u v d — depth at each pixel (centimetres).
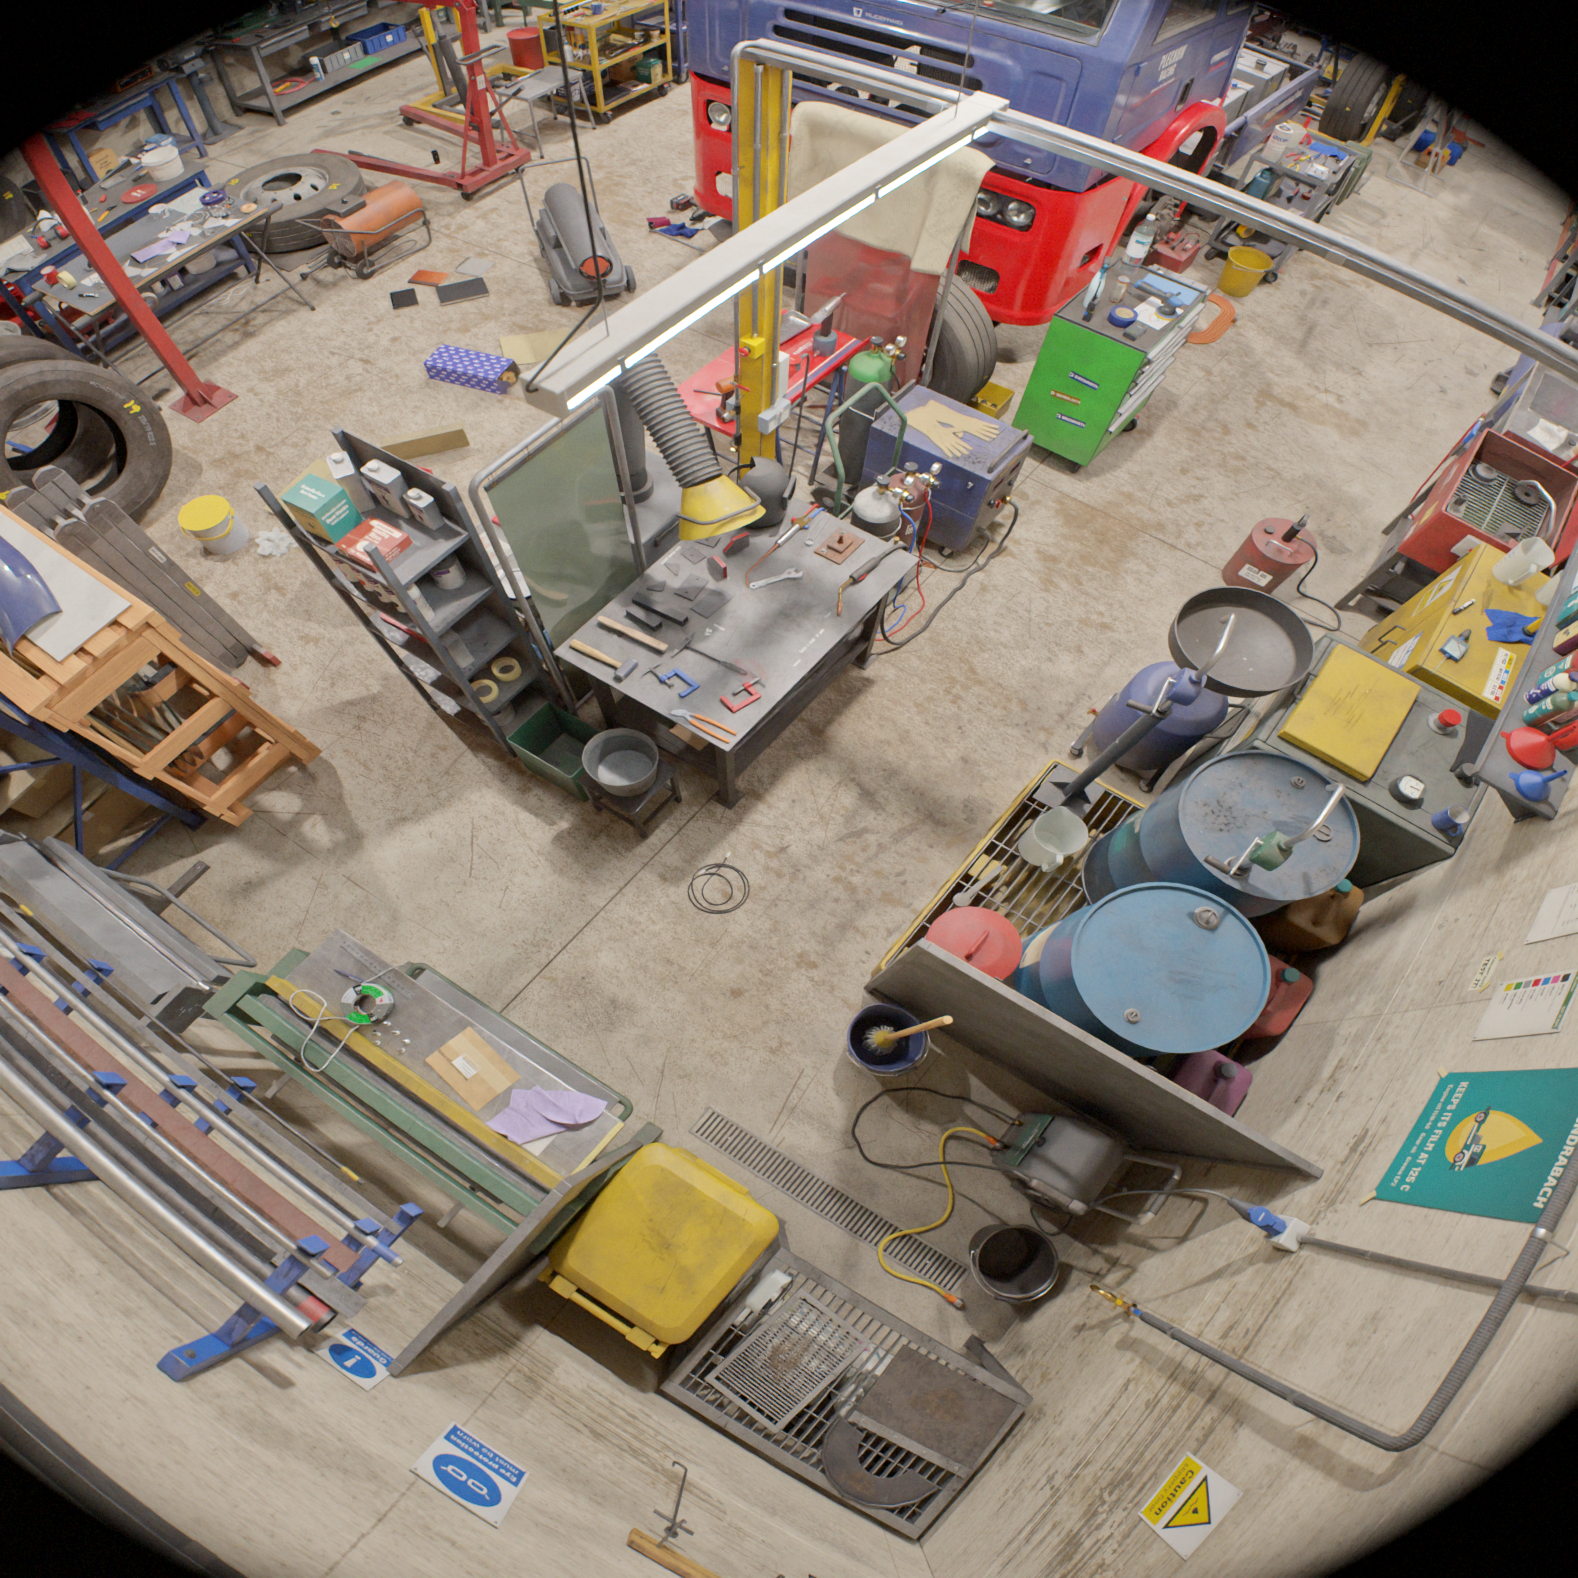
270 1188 181.1
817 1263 330.4
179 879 380.3
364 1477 139.1
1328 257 177.2
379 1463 146.0
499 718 394.4
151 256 432.8
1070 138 186.1
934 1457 247.6
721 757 349.2
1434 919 276.6
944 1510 250.1
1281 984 305.7
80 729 281.3
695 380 396.1
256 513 463.0
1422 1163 197.5
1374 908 321.8
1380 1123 225.0
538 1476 173.4
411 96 637.9
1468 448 395.5
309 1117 314.6
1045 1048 283.0
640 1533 167.6
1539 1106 176.0
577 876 388.1
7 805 306.7
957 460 387.9
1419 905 292.3
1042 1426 247.4
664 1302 244.5
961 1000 290.7
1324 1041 284.6
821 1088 355.7
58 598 274.6
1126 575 454.4
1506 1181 168.9
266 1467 125.4
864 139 318.7
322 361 508.8
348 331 519.3
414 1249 258.4
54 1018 193.5
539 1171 248.8
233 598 441.7
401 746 410.8
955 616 442.7
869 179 175.6
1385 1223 193.4
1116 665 433.4
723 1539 187.8
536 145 602.6
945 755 413.2
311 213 527.6
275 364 508.3
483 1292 227.2
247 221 447.7
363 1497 133.0
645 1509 183.6
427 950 374.6
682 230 551.8
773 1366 258.2
